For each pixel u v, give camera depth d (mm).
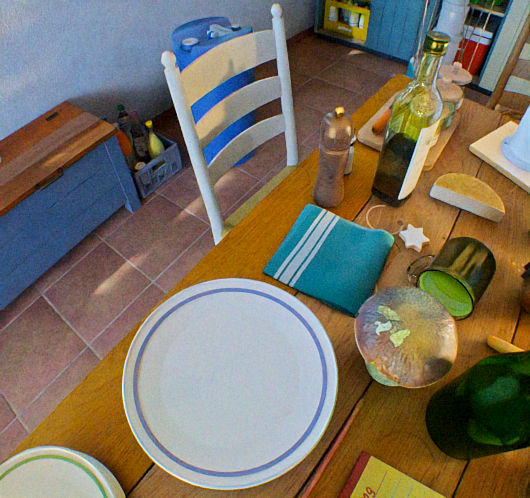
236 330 437
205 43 1296
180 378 401
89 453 386
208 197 899
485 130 759
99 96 1638
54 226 1314
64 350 1245
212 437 360
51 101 1445
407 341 351
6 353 1232
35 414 1097
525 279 466
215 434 362
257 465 336
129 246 1537
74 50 1410
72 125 1340
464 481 355
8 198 1095
